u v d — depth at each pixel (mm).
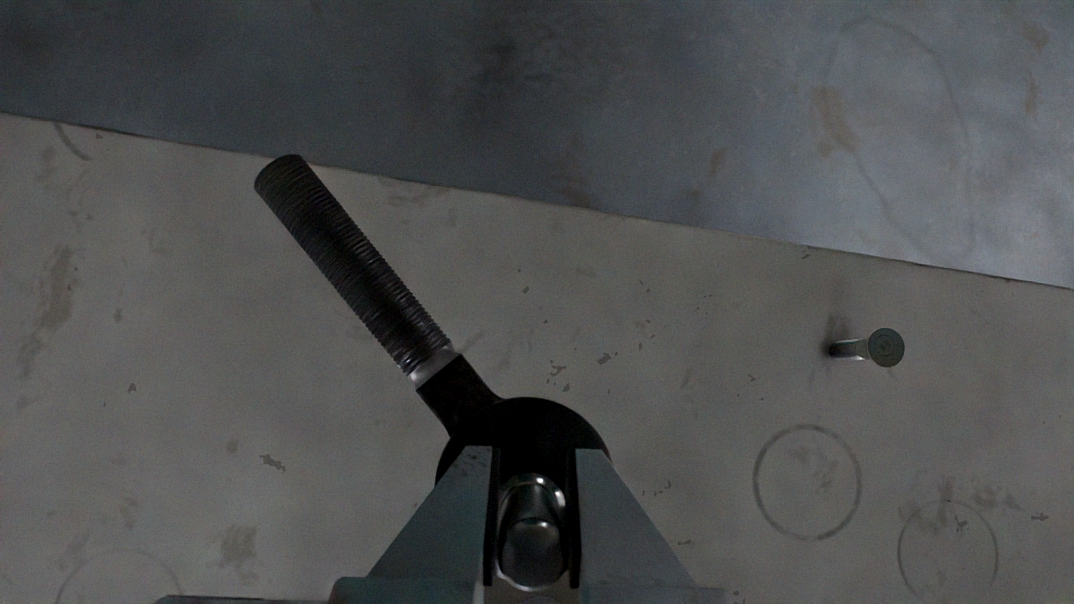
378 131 1180
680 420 429
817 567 428
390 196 426
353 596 134
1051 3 1345
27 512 385
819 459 436
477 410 231
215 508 396
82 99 1134
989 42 1322
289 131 1164
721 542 424
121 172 411
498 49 1218
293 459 403
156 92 1148
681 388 432
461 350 420
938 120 1292
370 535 403
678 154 1231
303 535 399
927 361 450
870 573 431
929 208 1271
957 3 1324
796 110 1264
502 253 429
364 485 406
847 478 436
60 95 1132
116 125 1136
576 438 212
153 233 409
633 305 434
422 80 1198
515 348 423
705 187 1230
